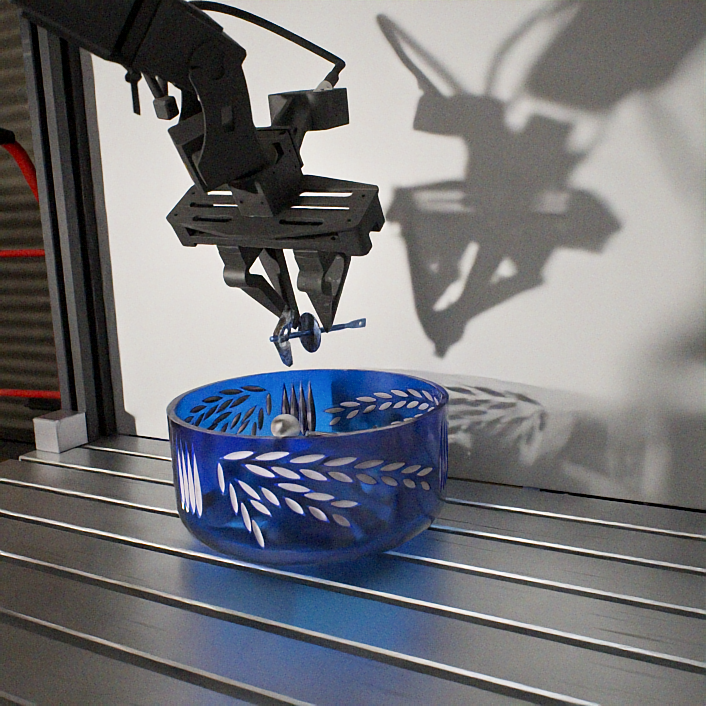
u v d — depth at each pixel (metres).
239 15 0.492
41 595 0.422
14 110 2.860
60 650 0.364
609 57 0.491
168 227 0.690
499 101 0.529
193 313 0.695
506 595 0.405
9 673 0.346
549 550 0.460
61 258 0.720
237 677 0.337
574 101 0.506
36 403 3.114
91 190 0.722
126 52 0.332
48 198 0.702
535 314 0.545
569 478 0.557
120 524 0.523
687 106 0.475
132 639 0.372
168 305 0.708
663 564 0.439
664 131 0.484
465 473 0.596
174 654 0.358
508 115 0.528
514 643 0.358
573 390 0.543
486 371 0.571
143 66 0.340
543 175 0.524
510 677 0.331
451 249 0.566
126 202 0.708
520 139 0.527
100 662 0.353
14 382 3.154
